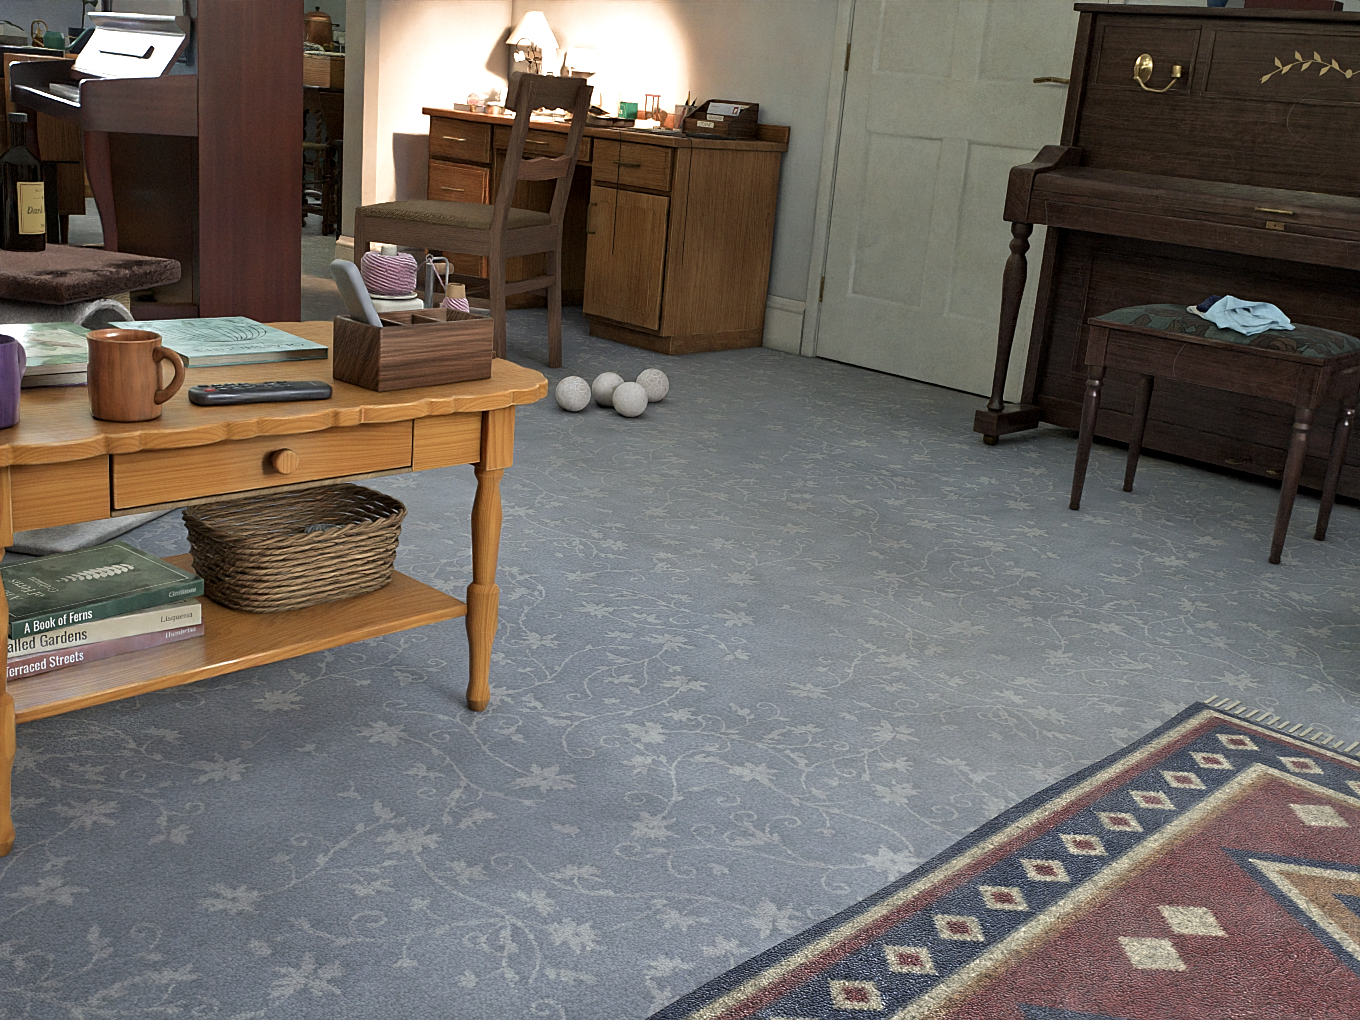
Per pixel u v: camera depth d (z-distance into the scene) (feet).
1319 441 12.464
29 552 8.720
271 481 5.992
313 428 5.848
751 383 15.724
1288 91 12.188
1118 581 10.080
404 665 7.639
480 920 5.425
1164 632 9.149
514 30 19.537
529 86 13.583
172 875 5.539
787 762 6.921
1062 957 5.491
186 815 5.975
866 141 16.649
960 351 16.174
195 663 6.079
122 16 15.693
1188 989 5.356
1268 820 6.732
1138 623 9.271
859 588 9.465
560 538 9.940
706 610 8.825
